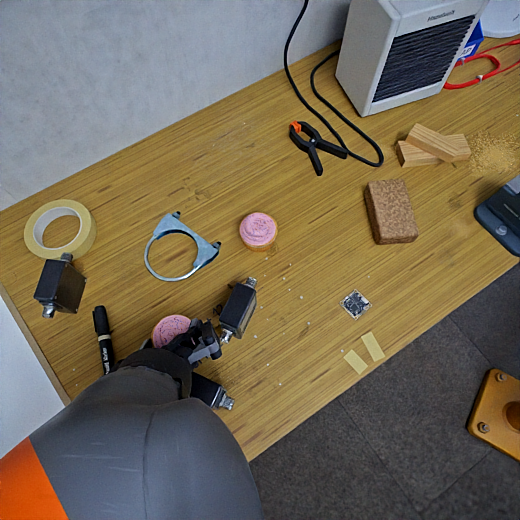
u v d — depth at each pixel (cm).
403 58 61.0
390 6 54.4
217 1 58.4
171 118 71.7
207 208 65.1
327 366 54.5
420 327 56.4
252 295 50.9
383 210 60.8
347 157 68.7
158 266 61.1
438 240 61.8
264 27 67.3
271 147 69.9
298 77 76.6
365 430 119.4
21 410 52.7
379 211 60.8
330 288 59.0
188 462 16.8
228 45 66.0
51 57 51.1
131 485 16.5
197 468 16.7
